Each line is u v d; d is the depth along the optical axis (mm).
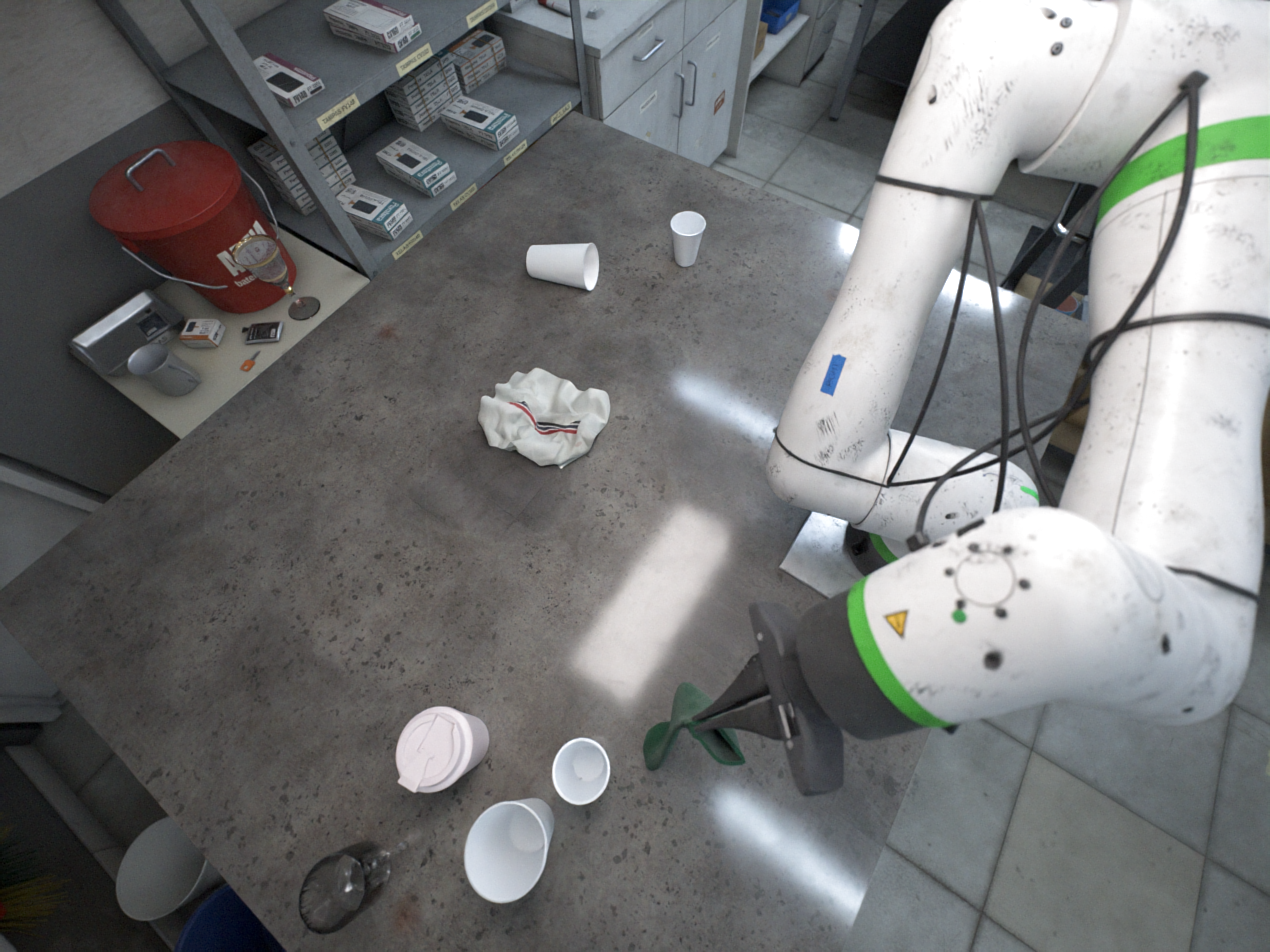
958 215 457
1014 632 266
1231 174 348
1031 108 407
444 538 848
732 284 1071
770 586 803
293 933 635
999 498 464
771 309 1040
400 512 869
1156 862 1370
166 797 700
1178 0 367
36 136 972
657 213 1166
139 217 959
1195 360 344
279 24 1129
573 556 830
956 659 287
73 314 1141
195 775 710
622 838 669
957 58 407
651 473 890
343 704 744
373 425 943
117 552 850
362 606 803
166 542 855
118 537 861
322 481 897
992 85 403
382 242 1290
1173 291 356
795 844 662
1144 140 382
